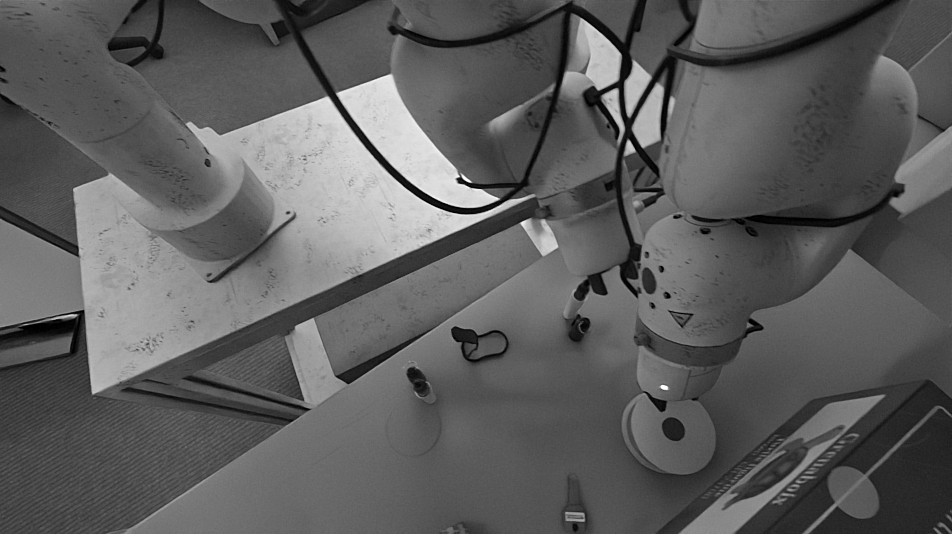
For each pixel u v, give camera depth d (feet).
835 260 0.823
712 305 0.858
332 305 1.590
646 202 1.146
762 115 0.595
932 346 1.431
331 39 5.716
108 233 1.592
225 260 1.504
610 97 1.846
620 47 0.733
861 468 0.696
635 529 1.217
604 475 1.281
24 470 3.385
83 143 1.037
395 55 0.846
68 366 3.761
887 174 0.681
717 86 0.618
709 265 0.818
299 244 1.549
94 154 1.074
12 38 0.805
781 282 0.850
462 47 0.729
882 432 0.720
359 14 5.947
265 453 1.333
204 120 5.090
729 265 0.815
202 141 1.460
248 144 1.776
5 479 3.359
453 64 0.767
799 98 0.568
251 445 3.426
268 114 5.108
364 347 2.927
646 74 1.905
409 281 3.146
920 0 5.769
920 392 0.747
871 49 0.532
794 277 0.852
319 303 1.530
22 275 3.098
